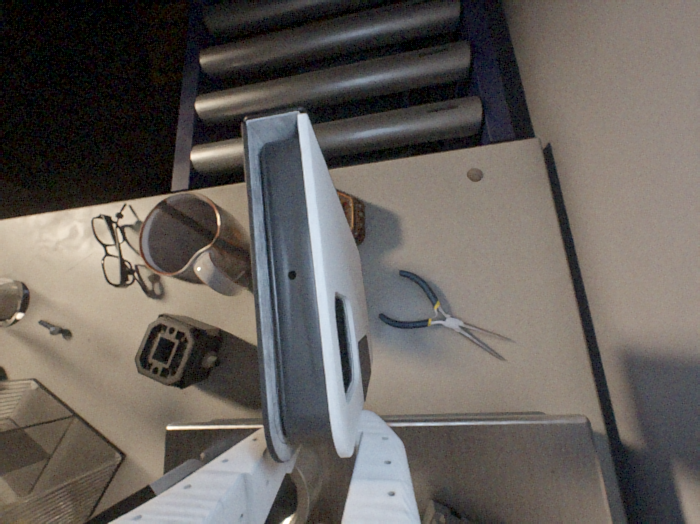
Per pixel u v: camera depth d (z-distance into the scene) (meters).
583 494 0.213
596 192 0.284
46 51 1.907
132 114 1.668
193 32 0.523
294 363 0.065
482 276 0.330
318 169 0.080
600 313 0.295
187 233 0.344
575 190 0.315
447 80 0.437
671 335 0.219
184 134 0.471
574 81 0.300
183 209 0.317
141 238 0.290
